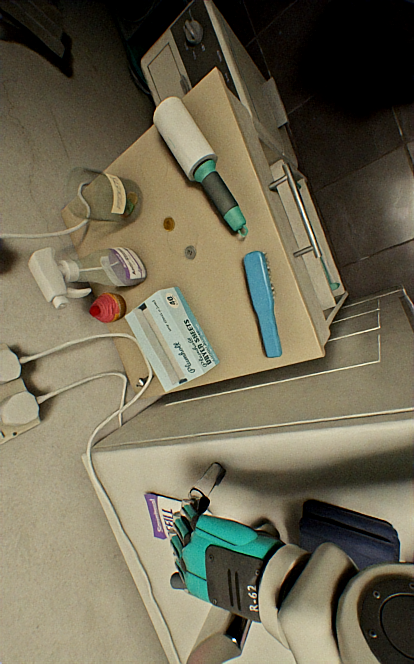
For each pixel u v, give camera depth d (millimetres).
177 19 720
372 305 858
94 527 562
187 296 571
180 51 734
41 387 557
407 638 107
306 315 472
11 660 420
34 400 476
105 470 512
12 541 458
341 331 691
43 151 715
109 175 507
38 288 607
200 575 190
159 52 761
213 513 411
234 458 370
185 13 708
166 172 530
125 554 546
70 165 771
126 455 474
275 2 1048
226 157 473
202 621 482
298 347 490
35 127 716
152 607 545
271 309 463
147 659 572
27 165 668
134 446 475
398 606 117
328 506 314
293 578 157
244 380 600
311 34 1021
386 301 846
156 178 542
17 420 449
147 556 513
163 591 515
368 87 982
